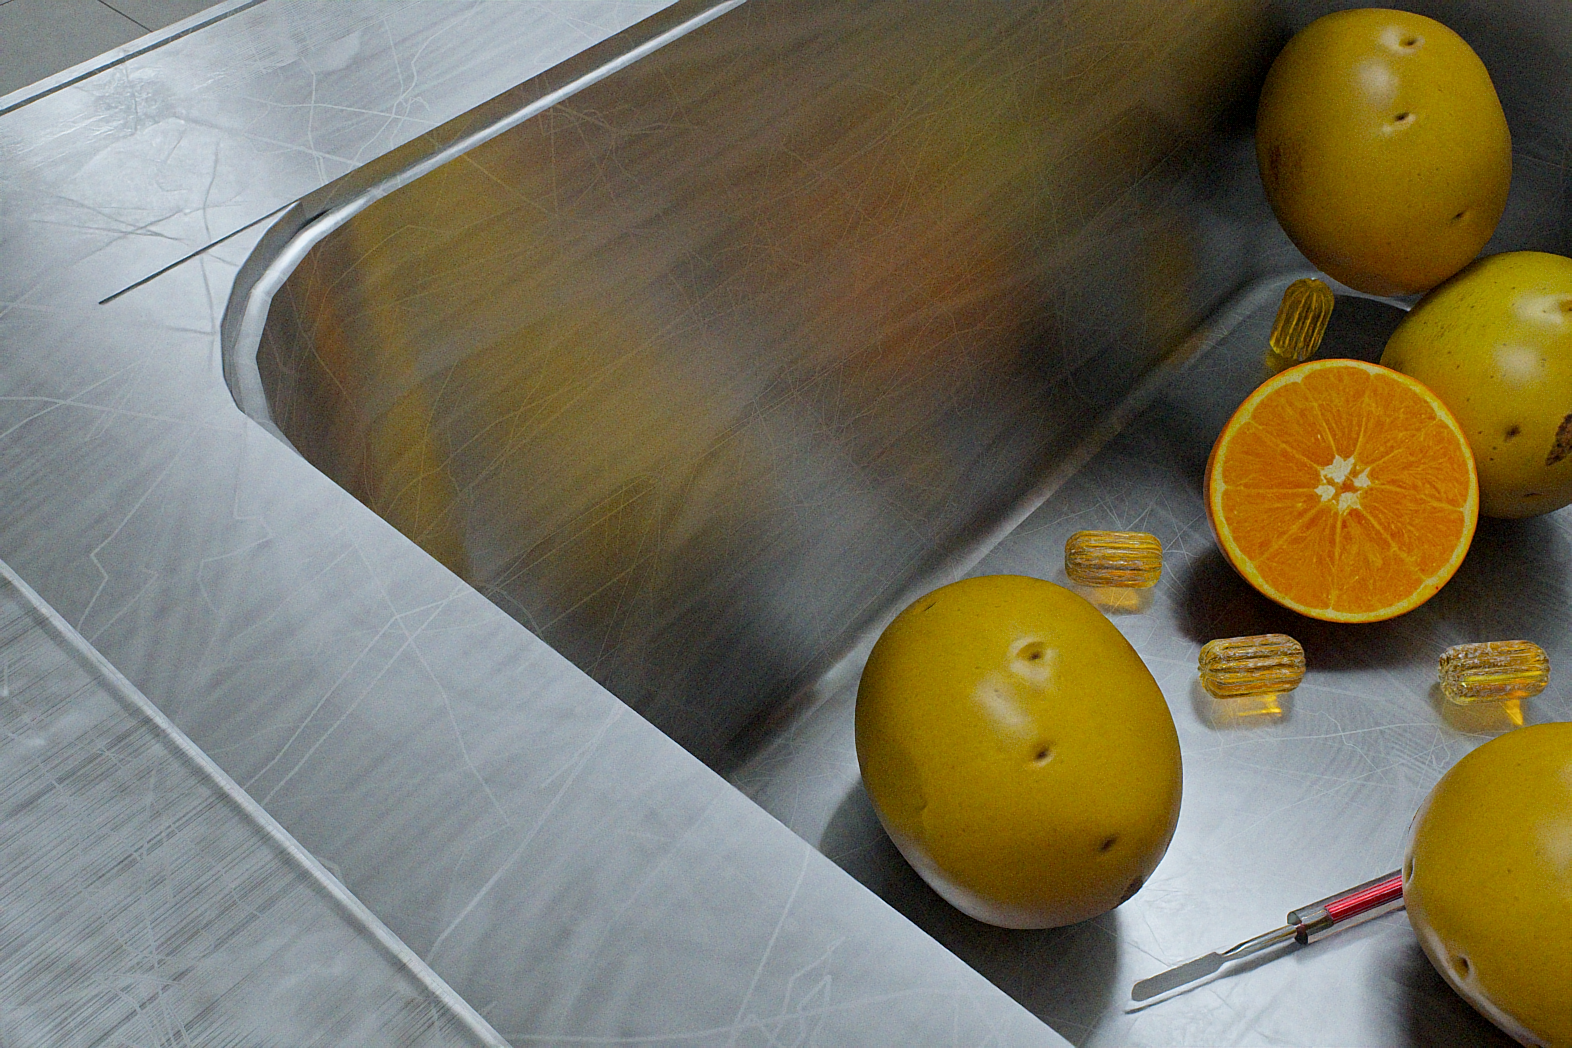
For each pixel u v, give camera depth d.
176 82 0.247
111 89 0.245
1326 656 0.422
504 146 0.243
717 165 0.285
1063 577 0.442
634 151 0.266
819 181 0.312
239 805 0.153
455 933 0.140
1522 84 0.467
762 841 0.147
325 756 0.154
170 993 0.139
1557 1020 0.308
